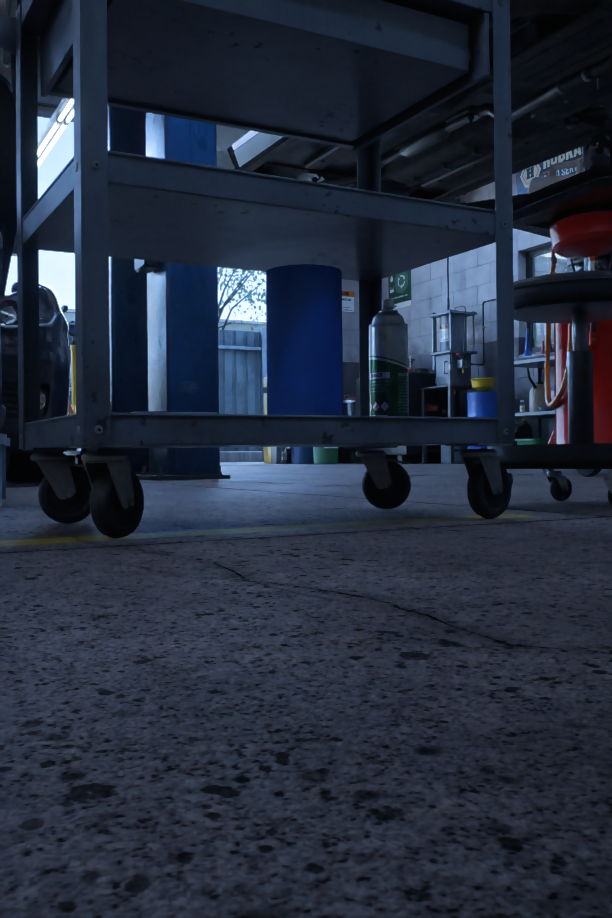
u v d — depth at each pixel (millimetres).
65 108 6347
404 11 1406
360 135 1762
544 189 3959
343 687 433
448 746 344
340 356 1386
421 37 1422
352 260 1637
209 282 4325
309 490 2778
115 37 1334
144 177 1177
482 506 1487
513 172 5627
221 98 1571
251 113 1642
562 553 990
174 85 1512
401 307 10284
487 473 1484
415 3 1427
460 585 761
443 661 484
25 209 1516
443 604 666
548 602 670
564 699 407
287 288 1353
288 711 393
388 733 361
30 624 603
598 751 335
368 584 773
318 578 813
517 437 8185
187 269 4270
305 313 1347
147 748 345
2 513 1797
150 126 4410
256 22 1293
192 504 2057
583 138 5045
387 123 1709
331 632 567
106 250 1150
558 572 835
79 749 344
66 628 588
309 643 534
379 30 1383
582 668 465
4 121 3793
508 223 1470
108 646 531
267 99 1577
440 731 362
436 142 5057
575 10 3442
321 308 1353
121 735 361
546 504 1910
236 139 4606
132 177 1169
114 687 437
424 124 4867
